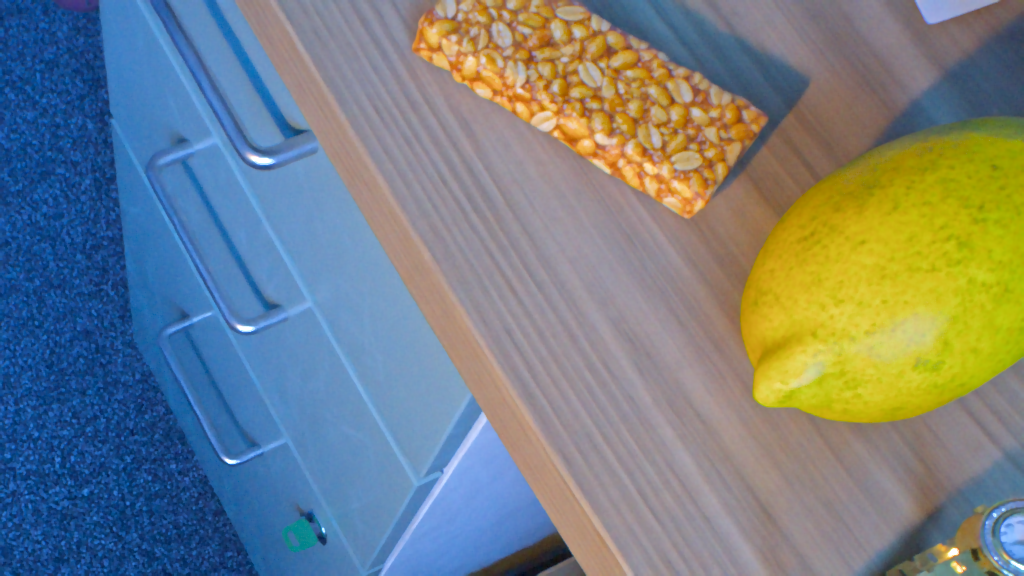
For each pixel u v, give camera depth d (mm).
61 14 1291
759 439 324
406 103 357
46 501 1094
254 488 853
